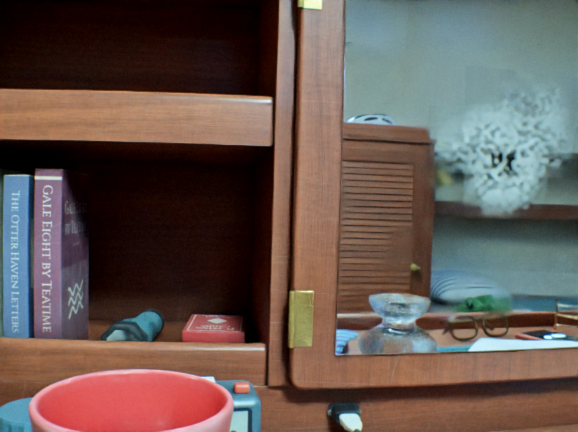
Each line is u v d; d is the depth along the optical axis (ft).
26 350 1.464
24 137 1.446
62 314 1.582
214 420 0.899
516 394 1.654
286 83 1.517
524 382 1.656
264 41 1.994
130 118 1.482
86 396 1.070
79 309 1.791
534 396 1.663
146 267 2.335
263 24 2.074
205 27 2.334
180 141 1.502
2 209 1.593
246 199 2.380
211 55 2.342
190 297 2.362
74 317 1.724
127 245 2.322
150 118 1.489
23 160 2.253
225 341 1.922
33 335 1.604
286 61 1.515
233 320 2.121
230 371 1.538
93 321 2.273
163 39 2.313
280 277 1.531
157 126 1.492
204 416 1.078
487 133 1.526
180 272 2.354
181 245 2.351
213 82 2.347
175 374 1.132
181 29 2.321
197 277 2.364
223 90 2.353
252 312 2.245
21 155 2.001
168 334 2.116
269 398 1.555
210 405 1.069
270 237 1.560
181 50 2.325
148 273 2.336
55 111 1.455
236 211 2.376
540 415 1.668
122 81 2.297
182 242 2.351
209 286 2.371
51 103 1.453
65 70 2.264
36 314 1.559
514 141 1.538
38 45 2.245
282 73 1.515
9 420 1.215
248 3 2.288
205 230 2.362
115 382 1.113
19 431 1.208
